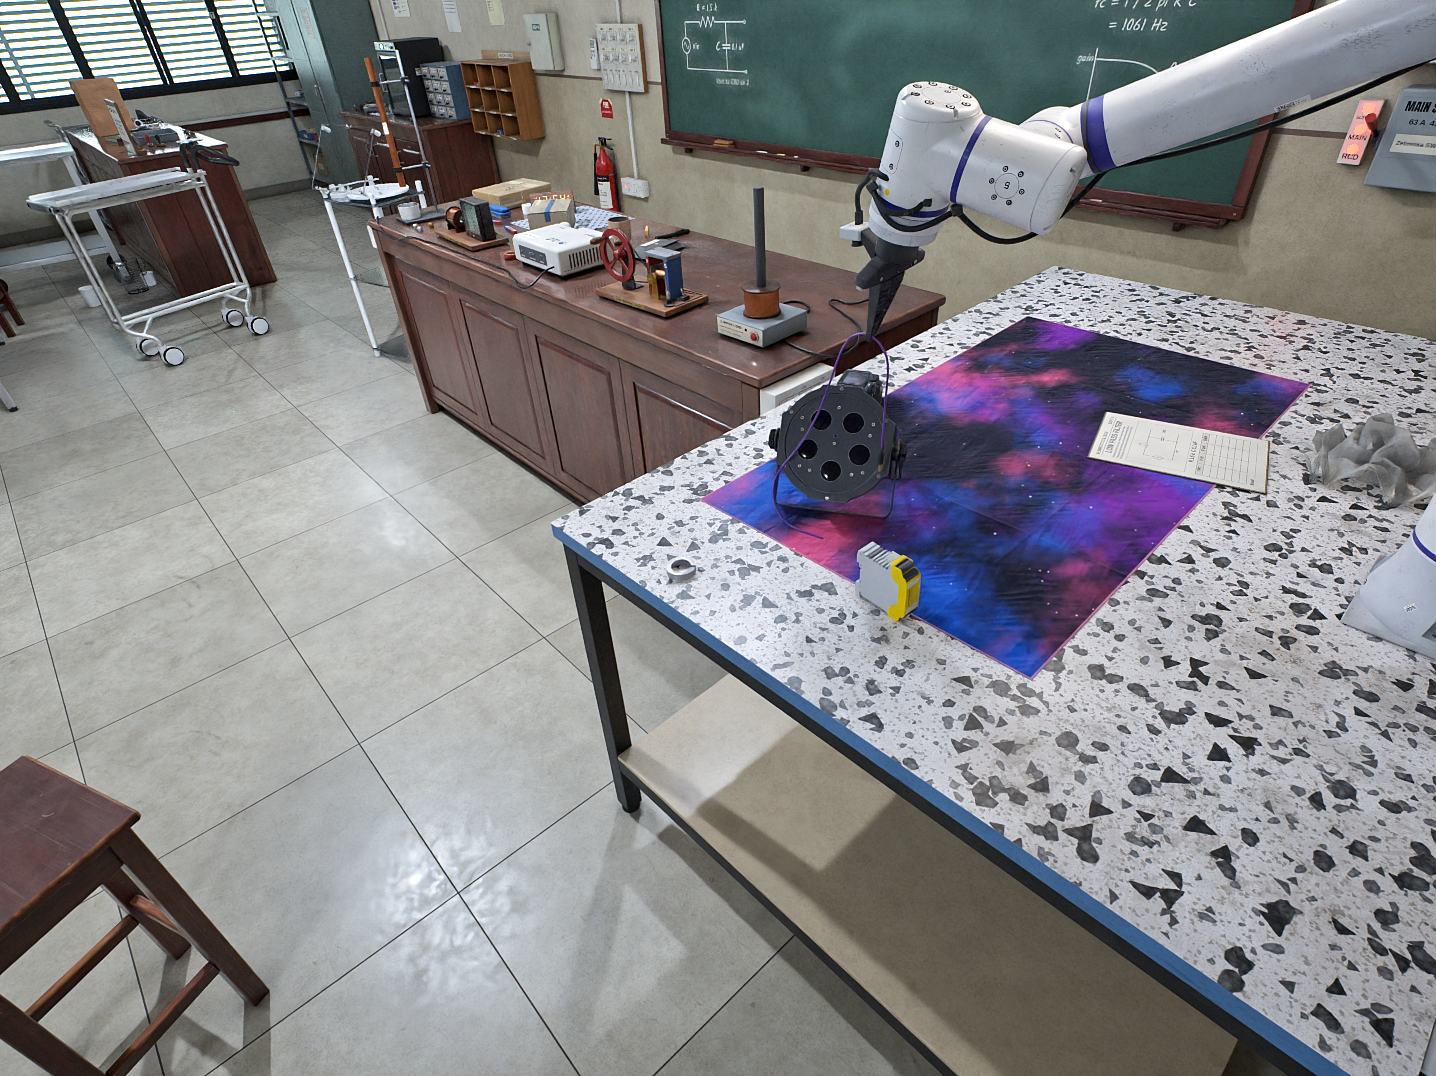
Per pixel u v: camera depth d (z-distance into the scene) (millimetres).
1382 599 1102
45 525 3173
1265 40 837
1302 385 1719
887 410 1728
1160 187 2742
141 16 7000
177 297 5552
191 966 1688
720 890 1763
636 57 4387
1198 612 1159
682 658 2365
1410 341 1873
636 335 2144
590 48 4709
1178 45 2528
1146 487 1430
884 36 3261
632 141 4766
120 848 1281
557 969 1642
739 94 3973
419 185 3942
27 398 4233
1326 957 761
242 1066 1524
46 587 2830
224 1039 1565
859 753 1045
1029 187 893
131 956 1713
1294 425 1584
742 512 1435
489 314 2877
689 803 1680
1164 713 1011
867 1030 1517
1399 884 815
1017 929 1427
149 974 1679
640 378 2277
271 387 4179
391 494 3225
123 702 2341
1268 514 1346
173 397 4141
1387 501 1358
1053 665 1089
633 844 1868
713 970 1623
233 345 4719
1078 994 1333
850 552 1320
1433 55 783
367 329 4355
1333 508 1350
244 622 2612
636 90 4508
